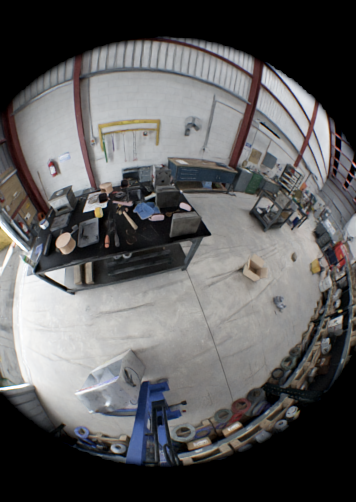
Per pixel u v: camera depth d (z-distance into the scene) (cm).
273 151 239.7
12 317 87.4
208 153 261.8
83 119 108.1
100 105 95.6
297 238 277.2
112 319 138.0
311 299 150.0
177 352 121.0
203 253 204.9
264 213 272.3
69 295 145.5
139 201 127.9
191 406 69.4
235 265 196.2
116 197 131.2
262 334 127.4
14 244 169.4
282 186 387.8
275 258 213.5
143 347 122.3
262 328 133.2
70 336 112.6
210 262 196.2
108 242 92.8
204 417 51.8
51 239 92.8
